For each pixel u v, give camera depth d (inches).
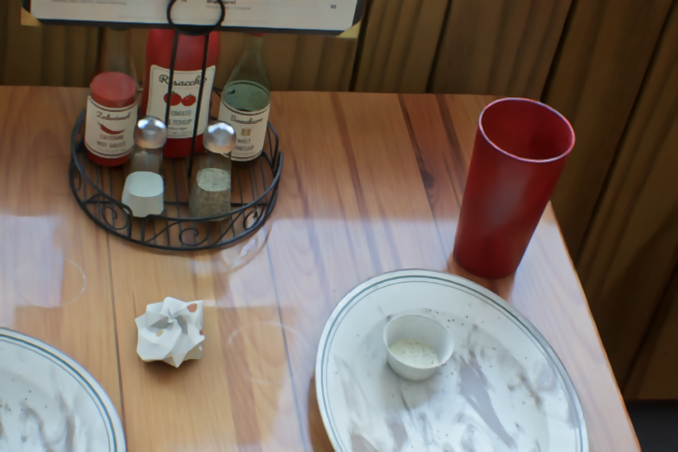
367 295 56.78
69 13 54.47
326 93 65.95
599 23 70.27
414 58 70.12
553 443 53.54
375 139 64.37
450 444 53.35
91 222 58.44
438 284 57.76
